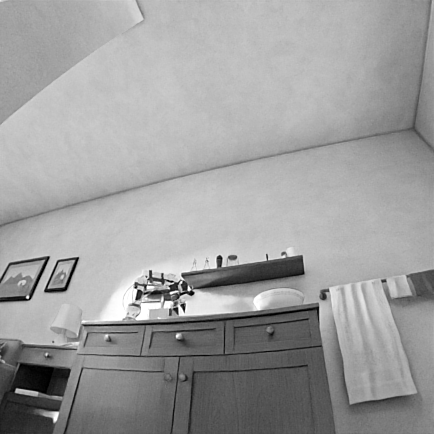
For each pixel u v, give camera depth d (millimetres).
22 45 779
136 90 2337
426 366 1180
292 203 2264
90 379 1253
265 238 2114
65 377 1751
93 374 1268
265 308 1347
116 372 1243
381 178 2117
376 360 1232
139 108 2467
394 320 1392
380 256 1683
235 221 2337
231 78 2224
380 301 1444
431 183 1906
